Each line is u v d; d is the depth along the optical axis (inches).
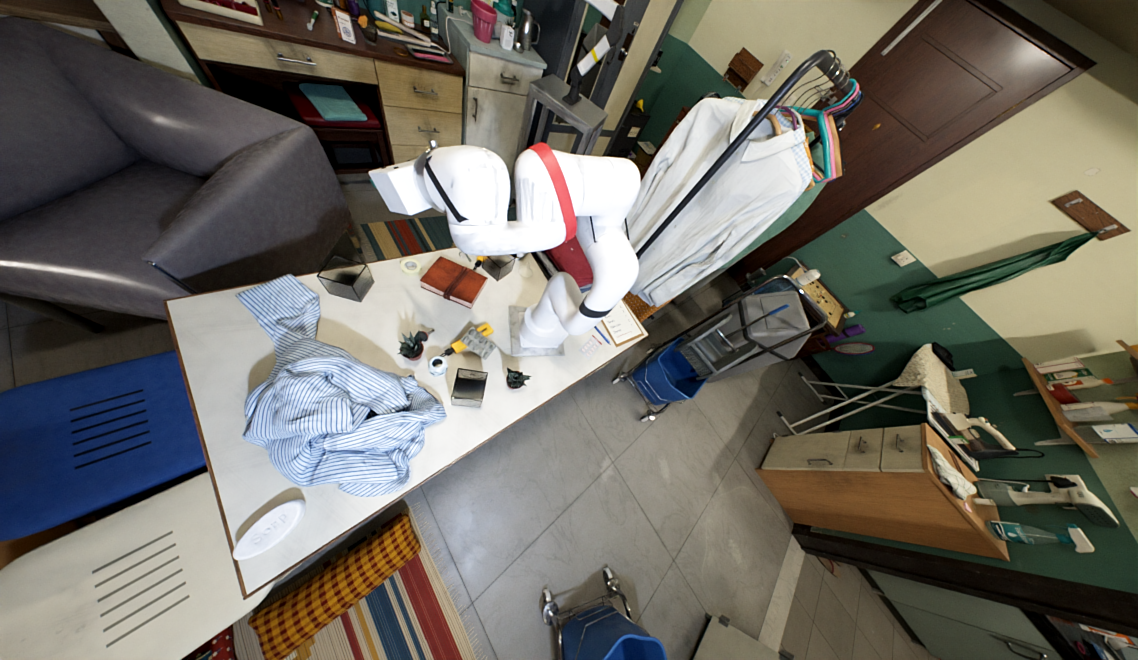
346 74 48.43
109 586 19.35
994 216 68.34
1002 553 43.80
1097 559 39.21
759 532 65.87
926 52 67.15
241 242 29.51
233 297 23.16
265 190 30.91
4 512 19.07
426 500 43.90
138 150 33.27
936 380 67.12
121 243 29.22
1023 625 51.05
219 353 21.14
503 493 48.58
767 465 71.98
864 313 93.41
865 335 95.32
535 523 48.37
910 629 68.10
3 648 16.97
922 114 70.73
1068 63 55.78
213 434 19.03
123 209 30.37
